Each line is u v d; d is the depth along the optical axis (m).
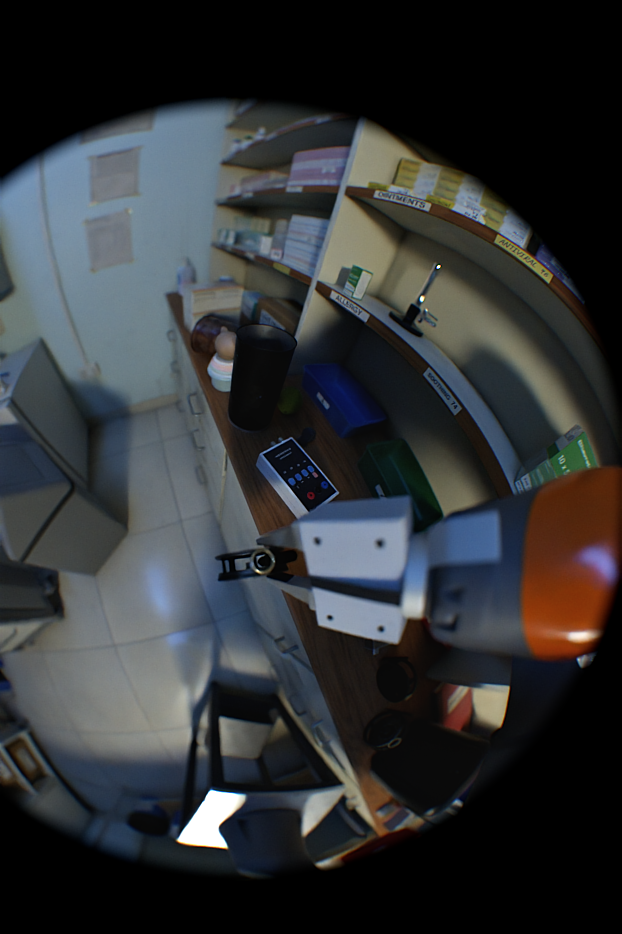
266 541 0.234
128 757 0.539
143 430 1.493
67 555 0.745
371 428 0.491
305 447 0.465
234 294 0.547
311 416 0.509
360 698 0.252
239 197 0.304
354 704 0.247
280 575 0.245
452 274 0.151
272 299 0.568
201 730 0.647
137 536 1.185
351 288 0.267
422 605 0.099
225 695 0.767
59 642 0.826
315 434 0.443
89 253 0.462
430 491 0.389
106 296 0.717
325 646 0.301
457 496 0.347
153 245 0.570
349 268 0.282
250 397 0.376
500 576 0.052
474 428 0.171
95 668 0.812
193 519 1.269
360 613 0.147
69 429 1.077
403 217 0.107
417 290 0.249
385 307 0.318
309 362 0.542
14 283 0.347
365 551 0.135
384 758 0.145
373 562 0.131
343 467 0.456
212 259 0.714
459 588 0.073
